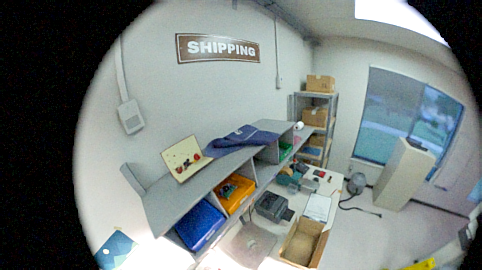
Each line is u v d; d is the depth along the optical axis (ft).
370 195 7.068
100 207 0.459
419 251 3.175
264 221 3.292
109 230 0.528
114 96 0.467
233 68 1.857
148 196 1.000
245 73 2.150
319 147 6.229
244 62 1.998
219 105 1.945
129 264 0.677
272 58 2.636
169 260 1.462
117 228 0.659
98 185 0.460
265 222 3.265
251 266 2.169
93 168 0.391
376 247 4.328
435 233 3.404
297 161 5.183
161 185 1.165
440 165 3.770
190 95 1.411
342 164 7.845
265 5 1.362
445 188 3.754
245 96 2.407
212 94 1.736
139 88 0.724
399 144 4.608
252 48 1.965
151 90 0.879
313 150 5.999
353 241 4.892
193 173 1.256
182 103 1.351
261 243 2.636
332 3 1.397
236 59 1.798
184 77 1.203
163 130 1.229
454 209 3.372
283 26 2.371
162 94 1.037
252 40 1.864
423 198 5.224
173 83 1.105
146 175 1.122
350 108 5.692
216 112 1.944
